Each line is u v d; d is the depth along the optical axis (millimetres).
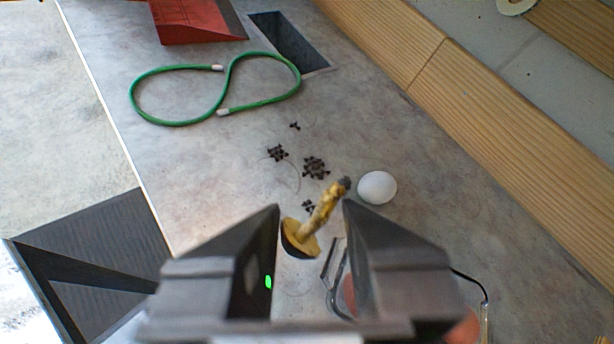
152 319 73
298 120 536
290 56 785
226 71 561
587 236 486
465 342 309
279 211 173
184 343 69
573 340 426
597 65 387
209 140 461
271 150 473
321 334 63
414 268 76
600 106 417
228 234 109
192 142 451
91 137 1341
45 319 271
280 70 604
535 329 420
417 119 629
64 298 982
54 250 1053
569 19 390
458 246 468
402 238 88
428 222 480
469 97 551
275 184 446
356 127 565
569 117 453
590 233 480
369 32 685
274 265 144
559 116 463
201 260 83
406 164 543
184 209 389
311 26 733
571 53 418
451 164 575
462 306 67
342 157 512
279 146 481
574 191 473
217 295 76
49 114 1352
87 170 1251
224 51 592
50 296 302
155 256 1125
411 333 61
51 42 1596
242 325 66
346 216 143
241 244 95
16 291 277
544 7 406
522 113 487
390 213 470
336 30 753
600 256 483
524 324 420
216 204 404
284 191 443
